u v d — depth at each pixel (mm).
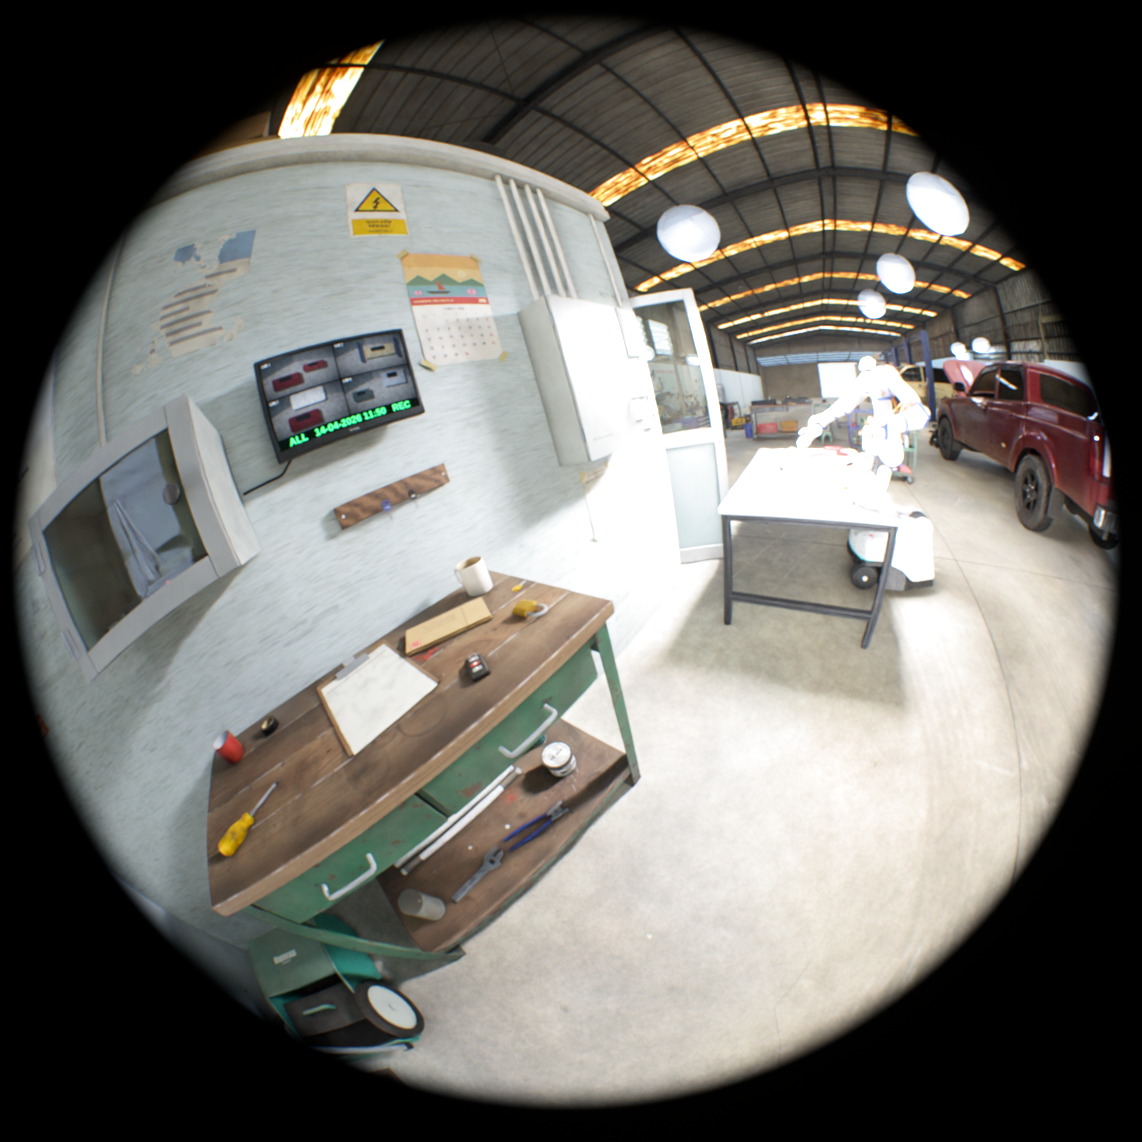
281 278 389
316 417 537
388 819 343
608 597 1552
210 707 413
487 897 570
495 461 1001
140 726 224
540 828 772
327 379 533
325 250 440
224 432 419
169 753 280
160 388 248
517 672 540
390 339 617
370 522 739
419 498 833
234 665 480
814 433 1723
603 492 1426
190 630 393
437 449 849
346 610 710
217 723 421
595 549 1433
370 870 279
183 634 376
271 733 461
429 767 388
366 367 594
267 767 371
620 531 1563
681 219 4583
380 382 629
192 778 316
